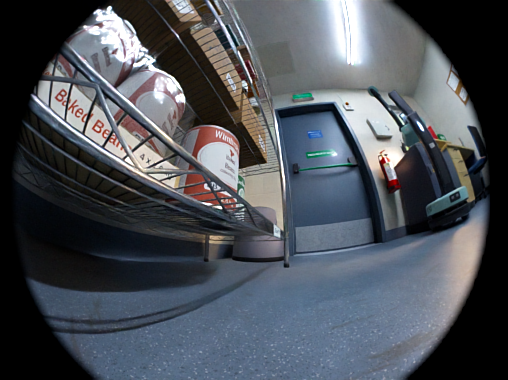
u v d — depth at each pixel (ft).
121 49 0.168
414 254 0.684
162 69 0.818
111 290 0.366
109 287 0.382
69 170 0.254
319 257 2.846
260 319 0.465
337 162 4.891
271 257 2.796
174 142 0.241
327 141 5.347
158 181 0.205
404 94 3.574
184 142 0.858
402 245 1.430
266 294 0.815
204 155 0.787
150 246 1.540
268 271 1.705
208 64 0.886
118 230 1.127
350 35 2.172
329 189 4.694
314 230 4.426
